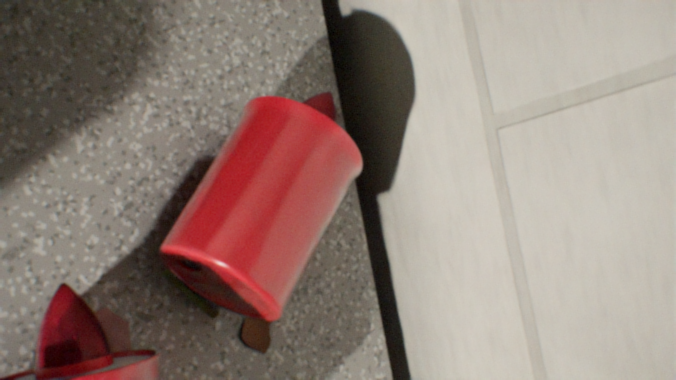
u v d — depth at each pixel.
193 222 0.318
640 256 0.314
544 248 0.353
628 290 0.320
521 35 0.350
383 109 0.433
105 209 0.341
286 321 0.388
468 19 0.374
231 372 0.365
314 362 0.394
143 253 0.348
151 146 0.359
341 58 0.459
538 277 0.357
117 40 0.358
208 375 0.358
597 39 0.318
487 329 0.388
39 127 0.329
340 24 0.456
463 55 0.380
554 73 0.337
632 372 0.323
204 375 0.356
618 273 0.323
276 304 0.320
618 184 0.318
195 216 0.320
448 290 0.407
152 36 0.369
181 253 0.314
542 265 0.355
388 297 0.449
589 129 0.326
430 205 0.411
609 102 0.317
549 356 0.358
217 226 0.312
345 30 0.453
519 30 0.350
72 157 0.336
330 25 0.464
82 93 0.343
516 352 0.374
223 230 0.311
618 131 0.315
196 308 0.360
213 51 0.388
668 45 0.294
